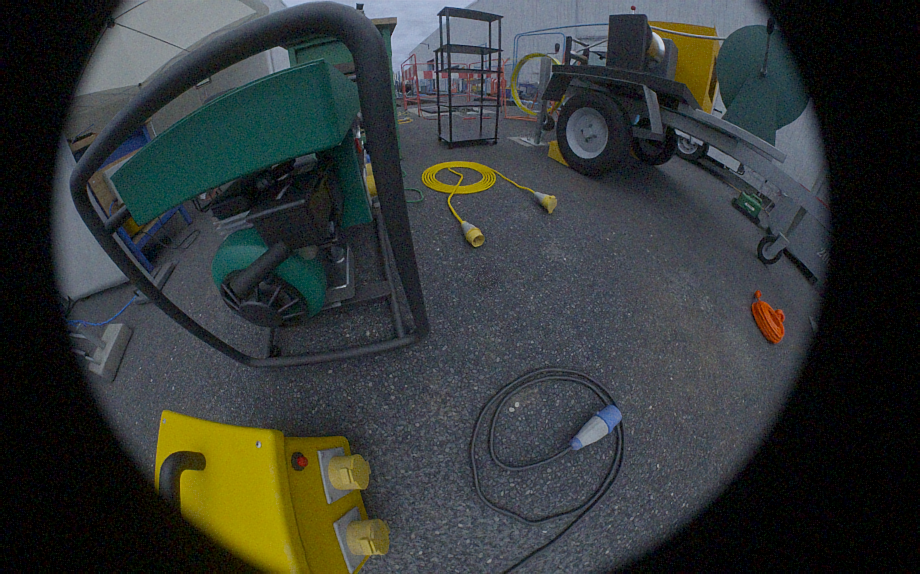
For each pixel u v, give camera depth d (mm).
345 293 390
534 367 327
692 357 211
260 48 69
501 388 302
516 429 234
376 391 302
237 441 66
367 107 119
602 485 98
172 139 81
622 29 492
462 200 840
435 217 751
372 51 96
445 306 463
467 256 591
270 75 107
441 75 3655
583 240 613
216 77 1441
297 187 227
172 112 1237
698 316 283
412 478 171
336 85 163
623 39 520
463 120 2469
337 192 383
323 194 279
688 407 129
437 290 501
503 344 377
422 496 144
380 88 113
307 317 314
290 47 638
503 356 355
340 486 104
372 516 103
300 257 265
